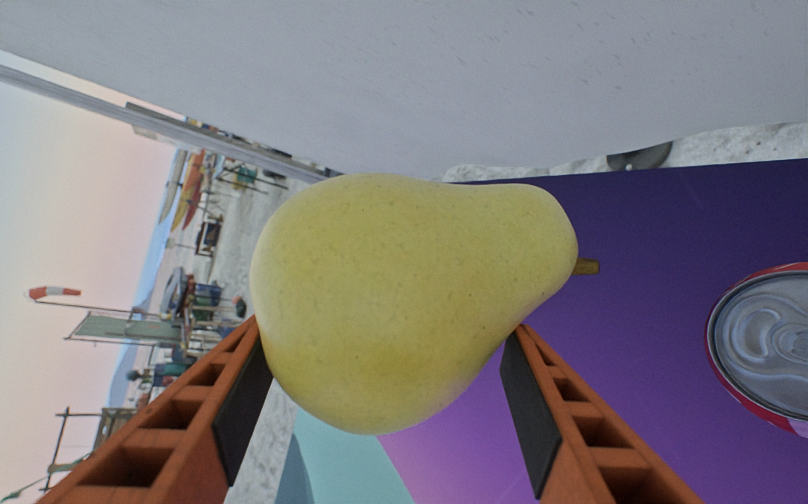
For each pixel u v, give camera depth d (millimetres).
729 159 913
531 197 90
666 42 192
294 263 71
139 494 56
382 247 70
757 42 175
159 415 71
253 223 5979
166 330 6186
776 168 231
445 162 498
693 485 231
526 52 219
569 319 322
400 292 69
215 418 70
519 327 99
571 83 239
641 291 279
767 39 172
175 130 597
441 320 71
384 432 82
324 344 68
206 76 380
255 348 88
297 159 4501
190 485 63
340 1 210
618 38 197
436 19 207
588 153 332
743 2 156
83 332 5223
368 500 504
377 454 510
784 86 200
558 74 233
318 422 682
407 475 450
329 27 233
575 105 261
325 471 620
